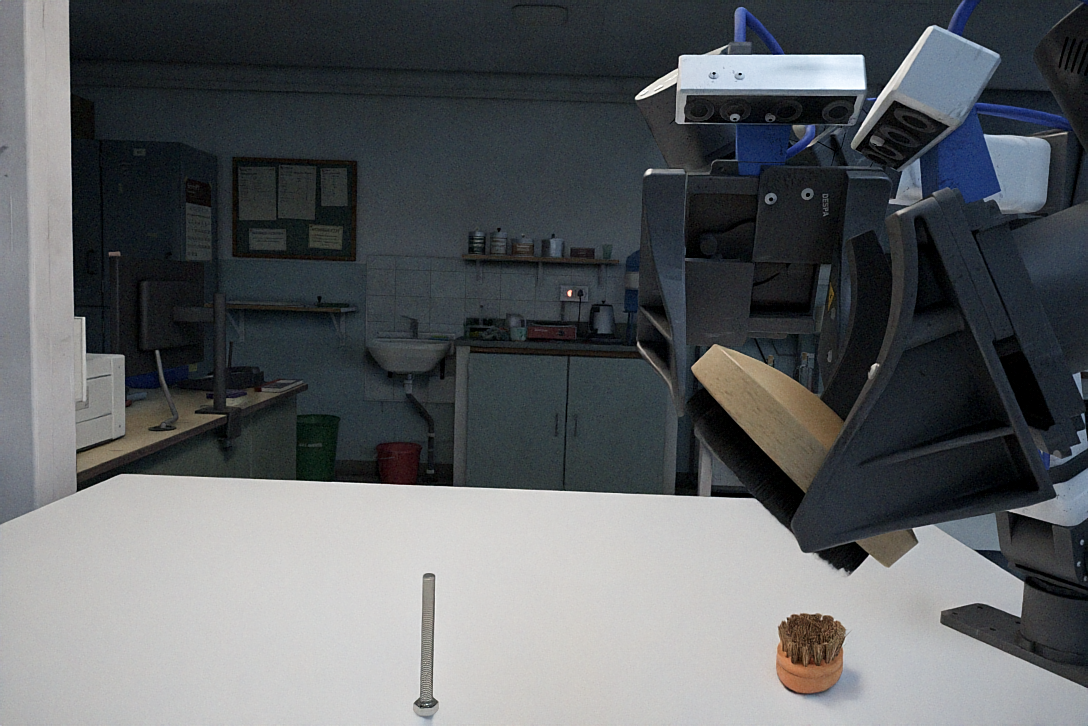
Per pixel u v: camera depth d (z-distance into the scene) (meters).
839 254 0.386
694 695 0.634
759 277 0.434
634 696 0.630
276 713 0.587
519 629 0.746
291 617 0.755
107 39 3.987
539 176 4.405
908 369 0.263
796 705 0.624
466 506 1.155
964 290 0.242
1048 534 0.683
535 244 4.437
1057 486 0.660
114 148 3.963
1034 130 4.355
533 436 3.975
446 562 0.919
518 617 0.773
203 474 2.006
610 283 4.445
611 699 0.624
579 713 0.602
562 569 0.909
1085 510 0.663
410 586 0.842
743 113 0.392
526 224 4.428
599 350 3.924
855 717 0.610
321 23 3.624
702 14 3.336
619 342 3.979
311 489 1.220
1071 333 0.264
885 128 0.287
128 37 3.941
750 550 1.000
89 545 0.935
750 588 0.871
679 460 4.533
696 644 0.727
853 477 0.271
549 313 4.464
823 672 0.638
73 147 3.965
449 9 3.382
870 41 3.609
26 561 0.876
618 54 3.941
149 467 1.732
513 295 4.457
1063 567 0.673
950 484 0.263
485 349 3.959
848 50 3.751
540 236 4.433
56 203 1.174
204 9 3.490
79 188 3.982
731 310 0.430
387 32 3.721
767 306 0.446
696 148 0.466
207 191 4.297
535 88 4.365
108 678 0.629
